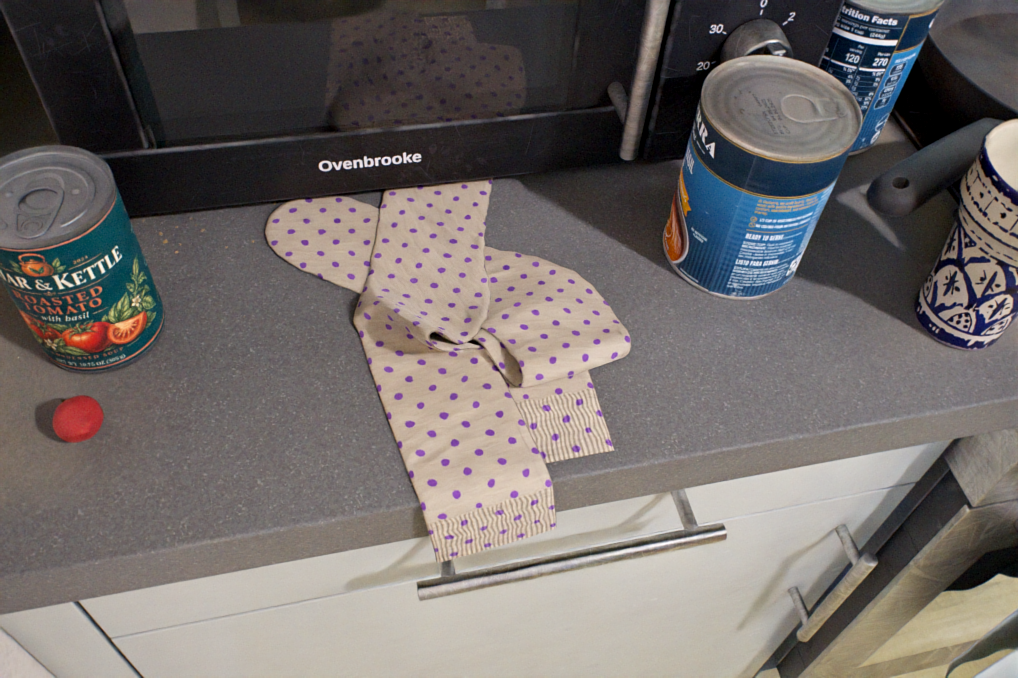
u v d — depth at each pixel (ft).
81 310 1.425
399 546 1.848
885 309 1.790
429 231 1.815
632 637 2.713
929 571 2.414
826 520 2.312
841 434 1.615
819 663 2.962
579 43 1.663
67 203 1.362
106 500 1.417
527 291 1.726
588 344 1.623
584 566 1.793
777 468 1.667
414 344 1.639
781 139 1.525
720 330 1.725
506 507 1.491
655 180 1.982
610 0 1.606
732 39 1.716
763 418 1.604
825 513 2.271
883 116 2.024
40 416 1.503
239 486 1.449
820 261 1.861
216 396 1.552
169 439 1.493
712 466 1.594
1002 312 1.631
